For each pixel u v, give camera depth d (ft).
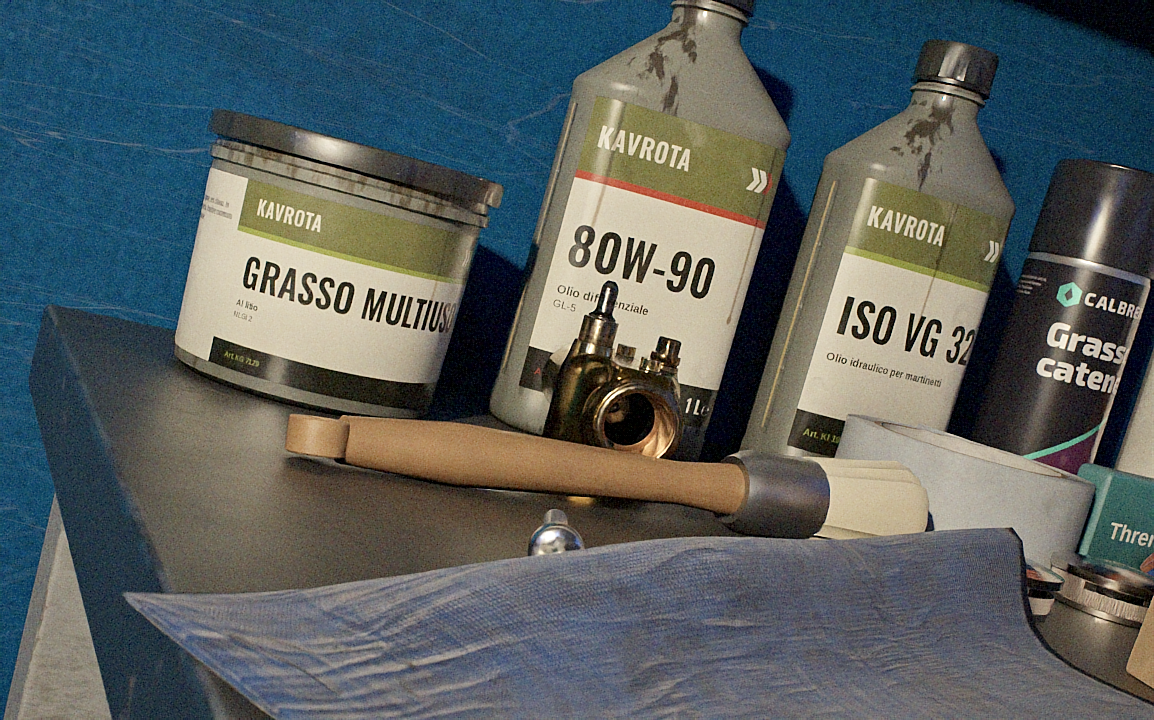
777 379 2.313
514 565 1.048
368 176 1.761
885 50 2.642
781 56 2.571
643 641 1.004
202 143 2.251
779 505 1.717
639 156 2.065
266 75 2.262
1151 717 1.289
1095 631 1.733
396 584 1.016
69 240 2.213
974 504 1.928
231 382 1.819
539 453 1.590
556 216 2.104
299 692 0.811
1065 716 1.211
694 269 2.123
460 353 2.480
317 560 1.137
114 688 1.051
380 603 0.979
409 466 1.527
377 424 1.514
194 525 1.144
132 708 0.977
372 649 0.909
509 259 2.474
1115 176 2.387
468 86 2.381
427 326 1.869
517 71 2.405
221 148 1.835
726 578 1.112
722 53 2.094
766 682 1.045
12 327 2.212
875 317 2.252
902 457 1.973
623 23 2.452
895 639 1.230
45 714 2.044
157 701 0.909
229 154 1.815
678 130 2.071
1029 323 2.463
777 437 2.294
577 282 2.086
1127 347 2.450
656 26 2.474
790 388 2.286
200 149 2.252
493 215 2.446
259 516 1.226
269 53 2.257
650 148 2.066
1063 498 1.946
